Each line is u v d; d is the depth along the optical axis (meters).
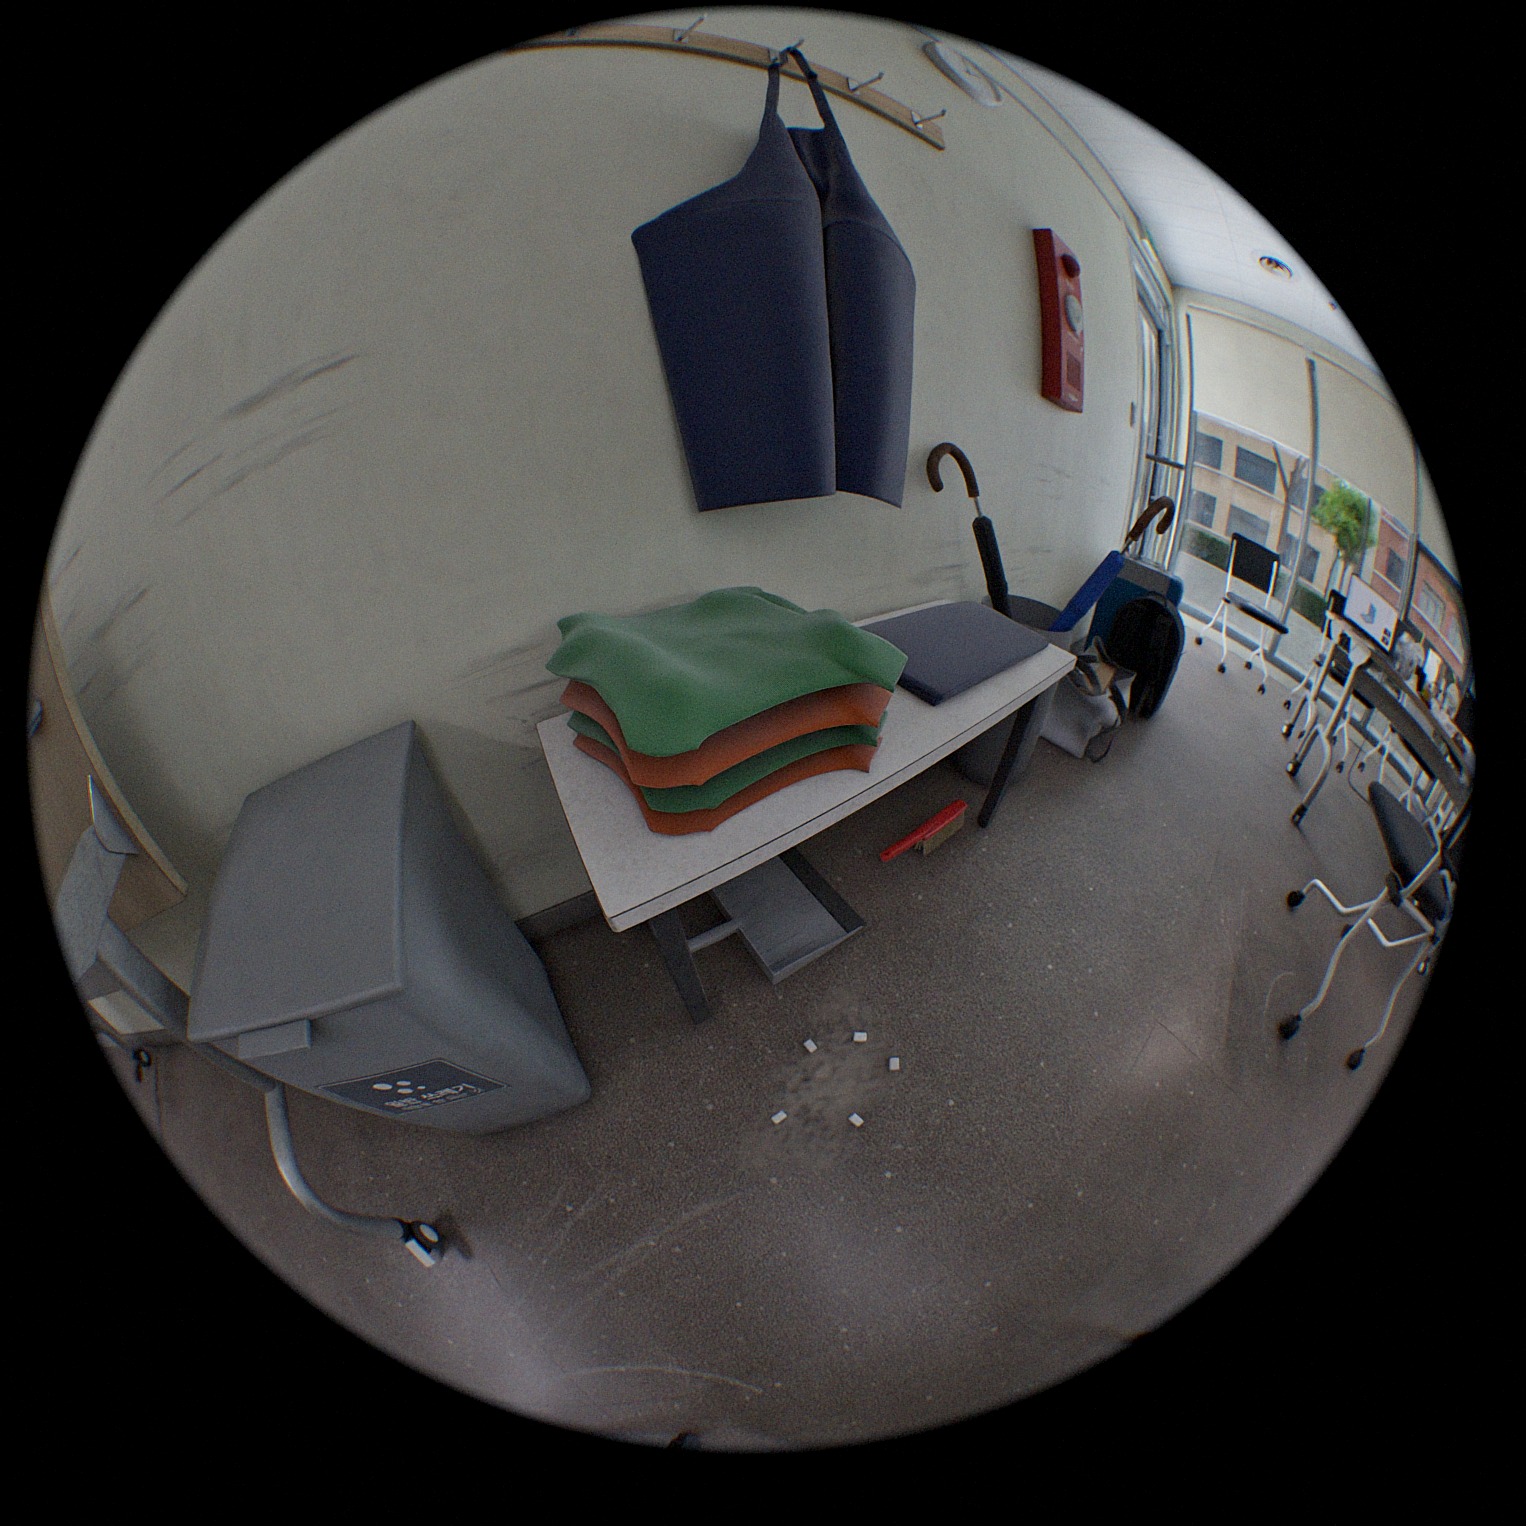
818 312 0.350
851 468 0.485
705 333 0.375
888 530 0.731
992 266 0.488
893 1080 0.527
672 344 0.382
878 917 0.786
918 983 0.665
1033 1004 0.587
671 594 0.581
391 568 0.362
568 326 0.324
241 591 0.244
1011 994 0.614
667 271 0.319
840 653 0.407
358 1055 0.192
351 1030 0.178
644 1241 0.312
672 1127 0.479
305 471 0.242
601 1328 0.153
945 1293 0.193
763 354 0.379
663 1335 0.160
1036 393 0.751
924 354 0.561
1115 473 1.214
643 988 0.681
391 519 0.336
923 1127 0.452
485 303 0.258
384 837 0.284
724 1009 0.651
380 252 0.136
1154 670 1.137
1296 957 0.385
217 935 0.157
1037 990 0.608
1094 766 1.087
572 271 0.281
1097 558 1.420
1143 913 0.676
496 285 0.249
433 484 0.346
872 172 0.289
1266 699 1.381
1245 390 0.918
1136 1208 0.185
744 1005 0.657
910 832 0.957
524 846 0.644
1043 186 0.330
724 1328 0.181
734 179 0.234
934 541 0.812
